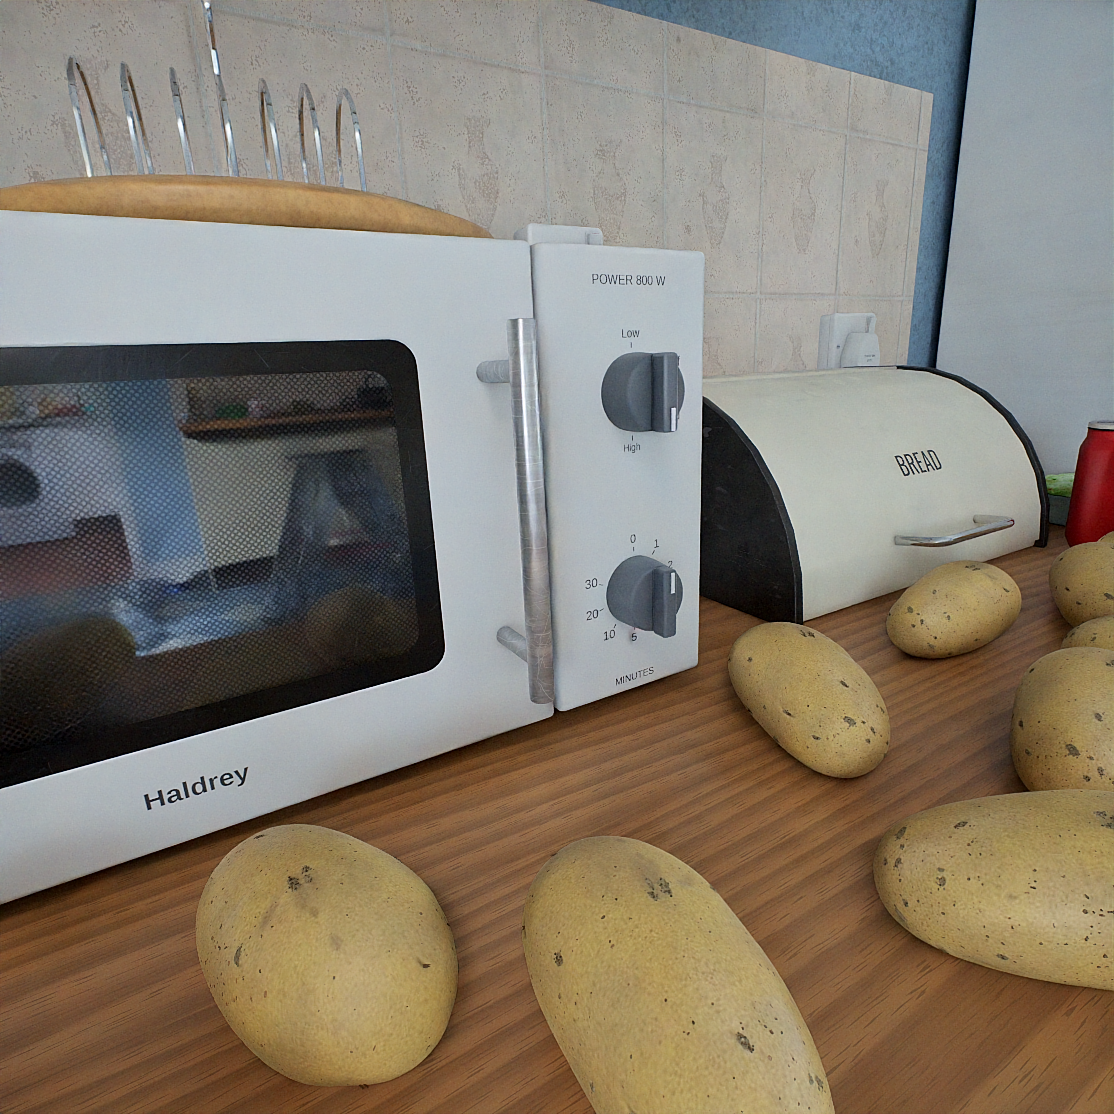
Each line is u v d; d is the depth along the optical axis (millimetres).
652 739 368
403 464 294
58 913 265
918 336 1023
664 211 732
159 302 235
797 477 517
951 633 424
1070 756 279
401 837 300
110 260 225
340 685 301
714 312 799
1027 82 847
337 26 537
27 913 266
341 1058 172
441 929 200
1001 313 920
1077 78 803
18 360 220
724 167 760
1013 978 220
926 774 327
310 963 179
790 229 832
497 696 345
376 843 297
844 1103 185
